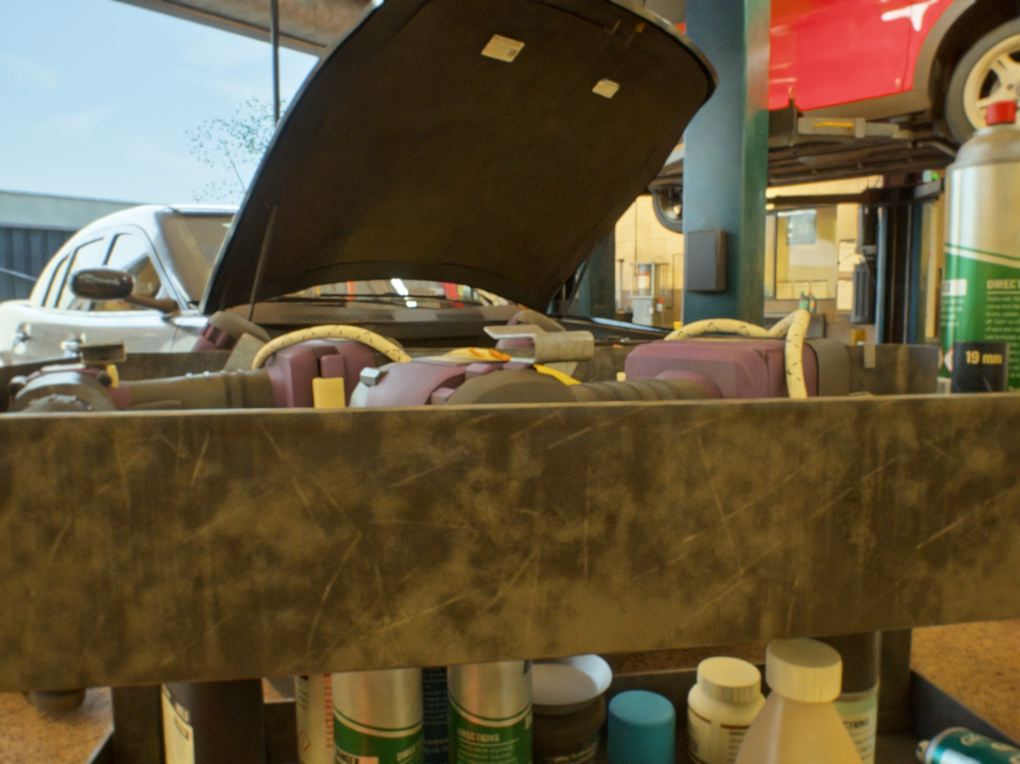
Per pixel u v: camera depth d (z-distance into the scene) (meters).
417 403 0.288
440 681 0.610
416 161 2.096
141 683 0.240
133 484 0.233
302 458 0.241
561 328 0.690
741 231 3.181
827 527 0.272
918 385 0.705
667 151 2.615
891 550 0.277
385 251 2.384
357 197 2.066
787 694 0.392
